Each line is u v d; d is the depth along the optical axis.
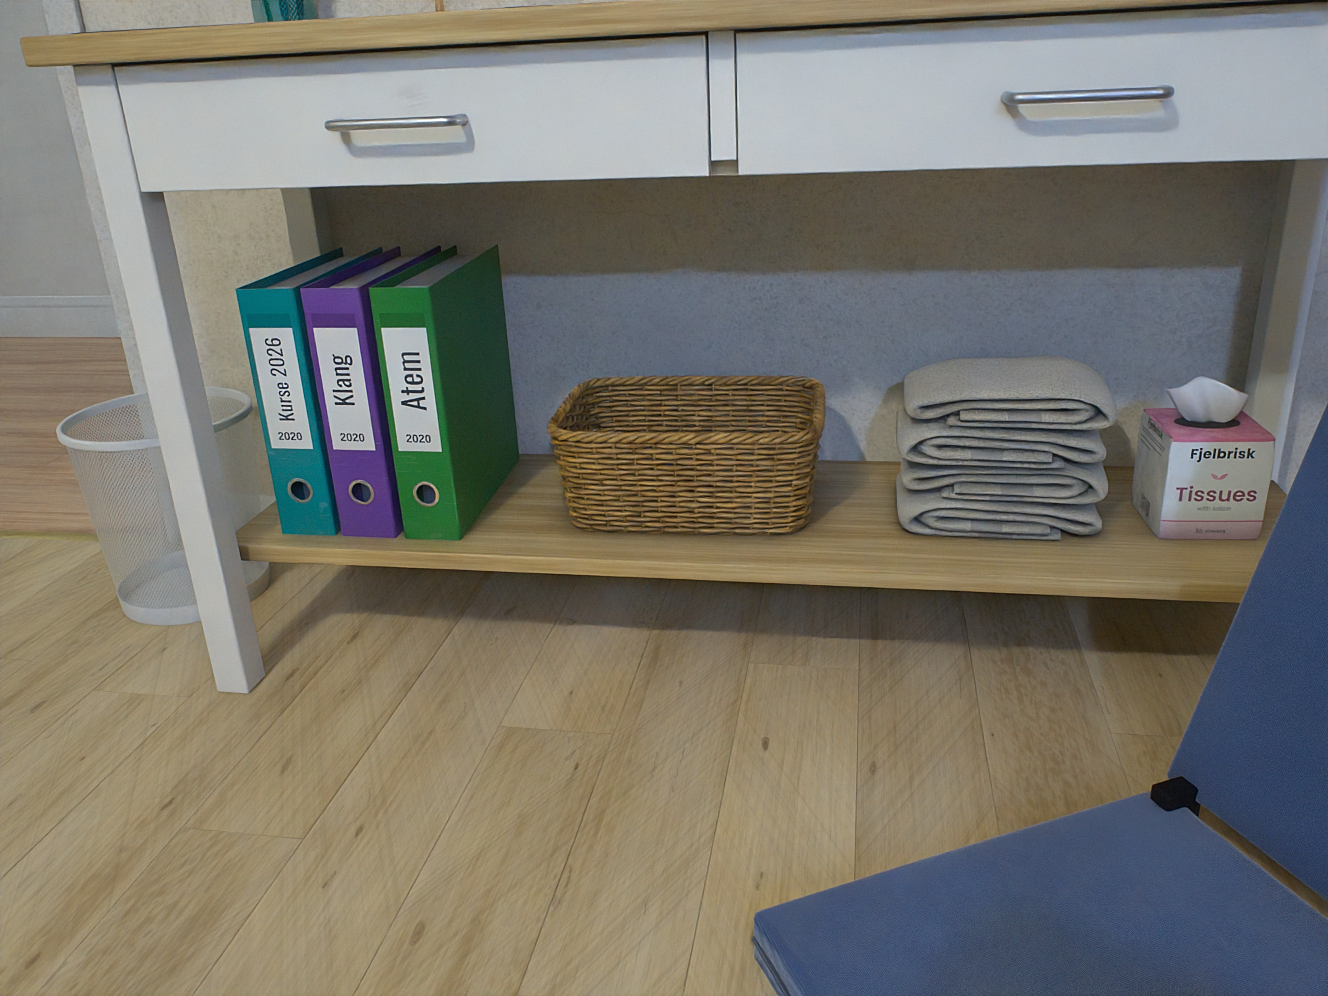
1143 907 0.902
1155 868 0.943
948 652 1.393
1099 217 1.383
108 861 1.098
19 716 1.357
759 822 1.106
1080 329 1.440
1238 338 1.407
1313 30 0.896
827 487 1.453
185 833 1.132
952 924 0.895
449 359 1.300
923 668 1.361
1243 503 1.229
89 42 1.062
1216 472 1.219
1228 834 1.057
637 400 1.594
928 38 0.951
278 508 1.380
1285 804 0.935
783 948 0.882
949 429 1.252
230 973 0.954
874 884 0.941
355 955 0.966
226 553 1.322
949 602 1.516
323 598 1.618
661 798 1.149
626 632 1.481
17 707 1.376
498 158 1.061
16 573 1.752
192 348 1.245
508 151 1.056
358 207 1.560
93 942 0.996
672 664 1.398
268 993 0.931
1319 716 0.918
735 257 1.488
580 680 1.373
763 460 1.266
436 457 1.310
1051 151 0.967
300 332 1.282
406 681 1.390
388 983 0.935
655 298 1.531
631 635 1.472
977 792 1.134
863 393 1.527
